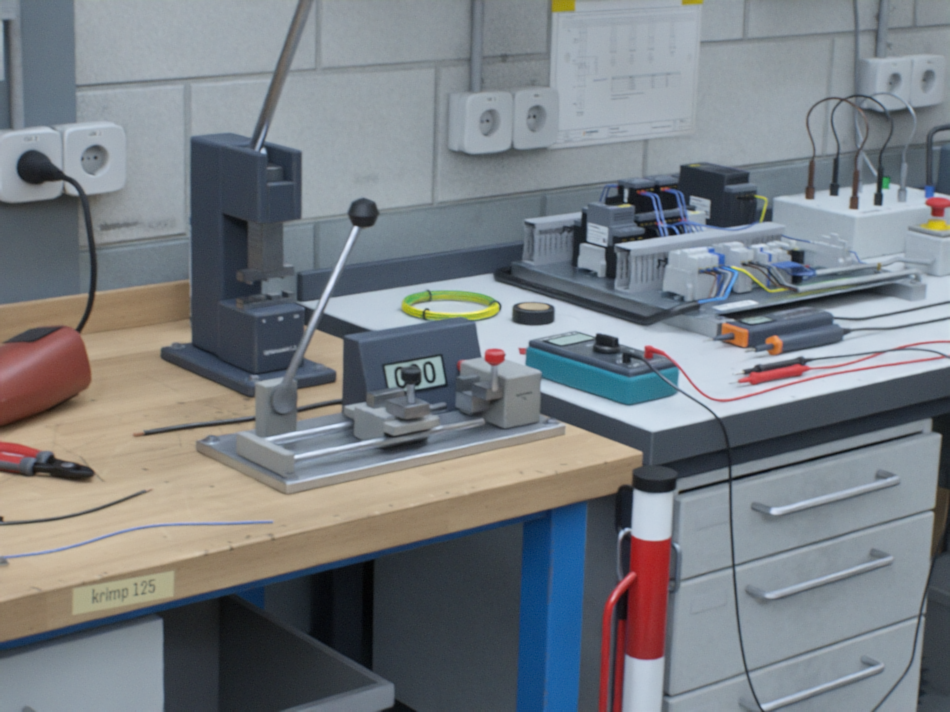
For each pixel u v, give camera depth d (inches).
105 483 81.22
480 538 106.11
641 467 83.15
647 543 82.63
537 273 115.67
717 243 113.61
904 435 106.15
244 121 107.19
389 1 111.16
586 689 101.16
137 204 104.37
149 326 104.66
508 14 116.40
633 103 123.64
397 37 112.02
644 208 114.88
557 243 116.87
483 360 89.76
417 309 107.45
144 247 105.14
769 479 97.39
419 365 89.44
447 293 111.36
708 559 95.94
